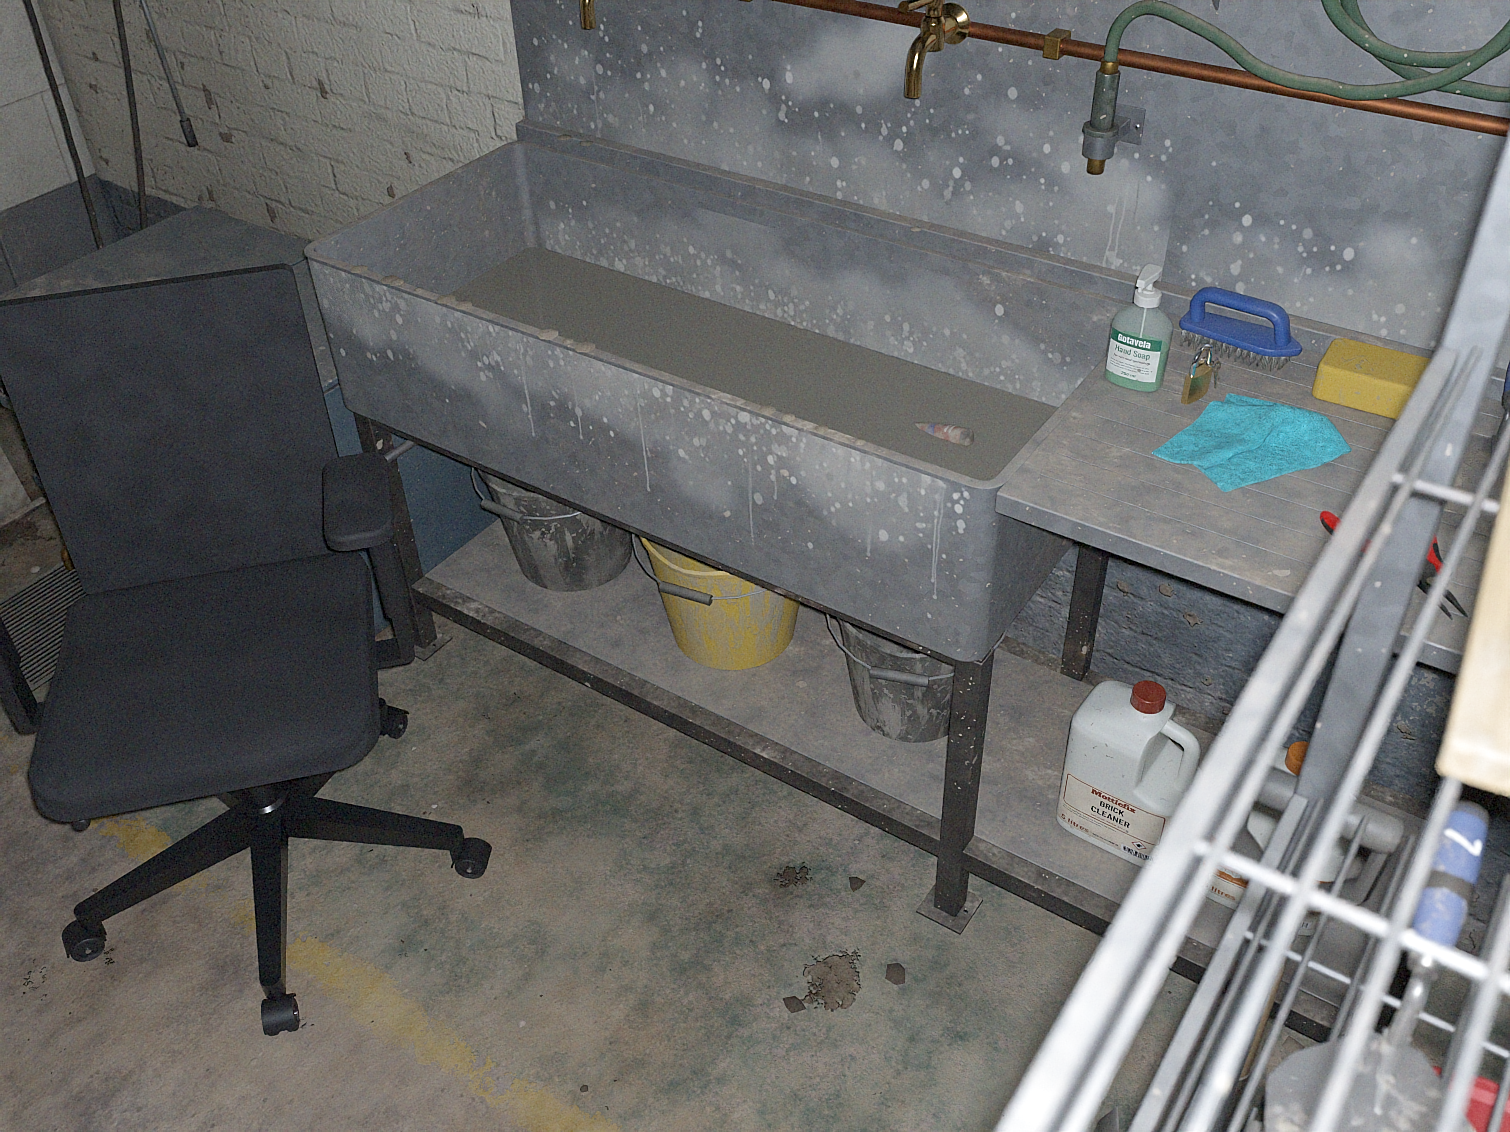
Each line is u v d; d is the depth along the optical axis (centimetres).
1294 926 48.4
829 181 222.5
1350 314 186.1
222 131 310.6
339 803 225.9
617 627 252.2
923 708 220.8
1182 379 184.0
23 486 321.1
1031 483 166.8
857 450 174.7
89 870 233.4
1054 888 204.8
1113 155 184.7
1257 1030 132.8
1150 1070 200.1
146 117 324.6
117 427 208.2
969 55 197.0
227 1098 200.4
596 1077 201.5
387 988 214.0
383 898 227.3
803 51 212.2
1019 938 218.2
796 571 193.9
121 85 323.3
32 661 273.7
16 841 238.7
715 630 234.4
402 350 218.9
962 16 190.0
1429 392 75.4
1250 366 185.8
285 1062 204.7
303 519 223.5
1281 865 107.9
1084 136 184.1
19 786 248.6
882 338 228.6
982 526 170.5
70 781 184.1
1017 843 211.4
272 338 206.9
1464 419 80.7
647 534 212.3
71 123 338.3
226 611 211.9
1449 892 84.8
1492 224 74.2
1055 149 197.3
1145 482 166.3
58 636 279.4
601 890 227.5
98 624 210.3
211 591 215.3
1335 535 66.1
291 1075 203.0
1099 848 210.3
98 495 213.1
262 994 213.8
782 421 178.9
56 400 203.9
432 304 208.0
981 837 212.5
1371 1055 85.5
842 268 225.4
